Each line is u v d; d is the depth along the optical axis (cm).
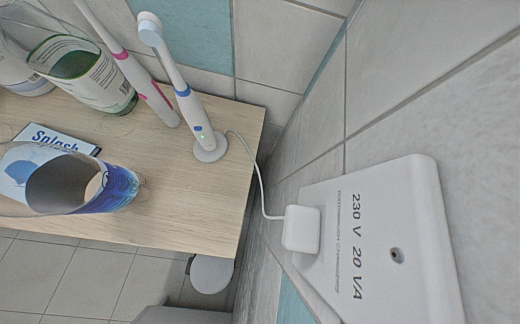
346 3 19.1
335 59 21.0
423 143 7.8
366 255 8.1
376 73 12.3
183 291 91.6
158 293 89.6
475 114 6.1
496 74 5.8
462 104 6.6
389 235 7.1
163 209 29.2
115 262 90.5
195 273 72.6
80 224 26.6
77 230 26.3
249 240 81.5
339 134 15.9
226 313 83.4
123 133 32.0
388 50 11.5
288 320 18.2
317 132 21.7
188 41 27.0
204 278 71.8
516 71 5.3
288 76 30.5
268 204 48.1
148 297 88.4
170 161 31.9
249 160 34.7
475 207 5.6
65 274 85.7
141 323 68.1
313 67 27.8
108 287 86.9
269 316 25.1
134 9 23.6
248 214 109.8
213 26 24.0
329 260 11.0
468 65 6.8
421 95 8.5
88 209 18.9
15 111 30.0
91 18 15.2
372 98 12.1
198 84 36.7
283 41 24.4
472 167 5.9
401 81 9.8
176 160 32.2
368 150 11.4
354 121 13.8
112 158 30.3
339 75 18.7
